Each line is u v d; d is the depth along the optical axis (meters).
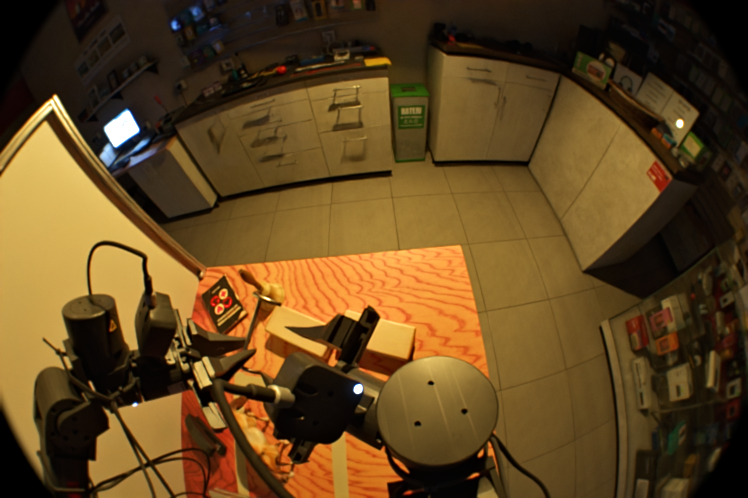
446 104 1.382
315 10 0.984
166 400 0.404
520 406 0.948
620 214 0.892
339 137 1.505
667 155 0.486
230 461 0.379
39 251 0.134
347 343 0.201
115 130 1.224
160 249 0.497
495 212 1.603
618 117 0.749
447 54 1.094
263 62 1.328
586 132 1.028
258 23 1.041
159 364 0.156
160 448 0.310
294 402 0.105
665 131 0.563
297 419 0.104
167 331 0.140
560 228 1.487
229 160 1.537
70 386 0.067
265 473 0.053
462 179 1.796
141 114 1.340
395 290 0.601
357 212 1.692
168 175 1.404
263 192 1.913
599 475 0.564
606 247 1.034
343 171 1.766
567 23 0.911
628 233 0.883
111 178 0.309
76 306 0.096
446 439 0.085
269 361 0.524
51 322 0.145
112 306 0.124
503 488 0.096
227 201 1.915
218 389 0.068
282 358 0.528
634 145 0.682
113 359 0.114
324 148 1.571
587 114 0.967
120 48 0.718
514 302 1.255
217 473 0.355
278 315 0.546
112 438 0.192
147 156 1.195
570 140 1.204
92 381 0.089
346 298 0.600
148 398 0.138
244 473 0.365
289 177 1.765
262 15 0.996
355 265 0.647
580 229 1.273
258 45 1.201
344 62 1.172
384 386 0.114
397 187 1.792
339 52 1.255
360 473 0.376
